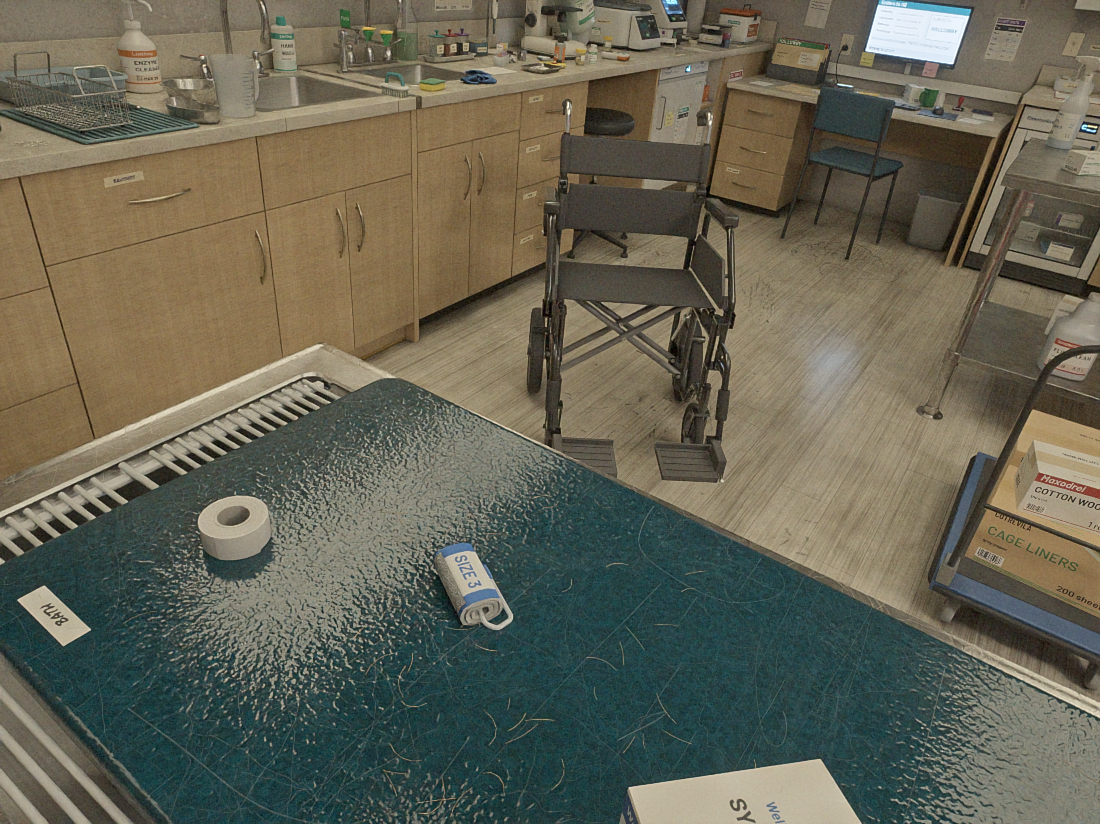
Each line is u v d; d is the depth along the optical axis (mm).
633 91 3956
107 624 576
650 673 579
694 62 4064
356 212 2490
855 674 595
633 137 4060
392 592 627
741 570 683
